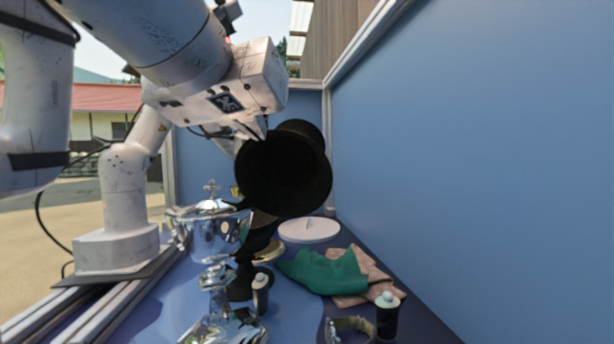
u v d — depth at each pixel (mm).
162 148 830
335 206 959
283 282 477
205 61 157
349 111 752
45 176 259
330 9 1155
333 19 1105
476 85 286
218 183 917
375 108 565
